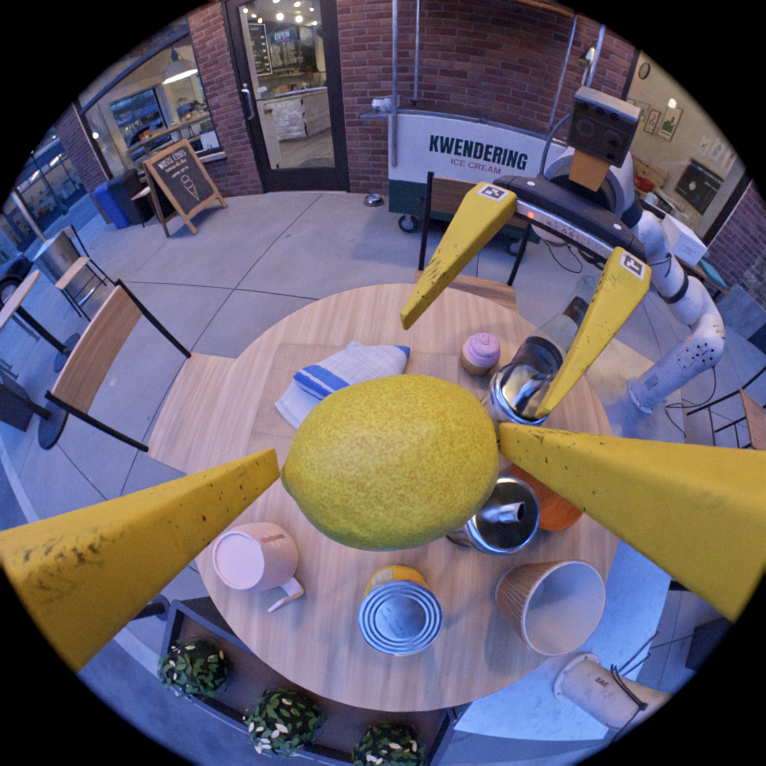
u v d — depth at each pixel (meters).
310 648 0.238
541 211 0.152
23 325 1.332
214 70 1.104
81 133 1.256
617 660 0.277
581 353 0.111
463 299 0.498
